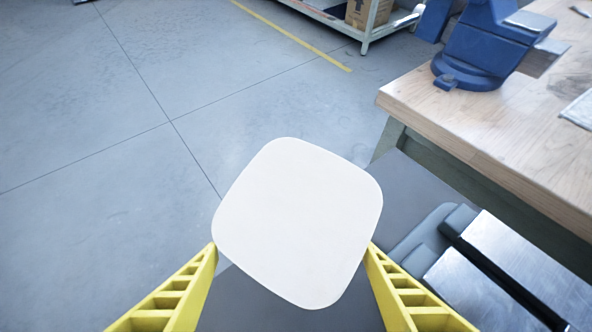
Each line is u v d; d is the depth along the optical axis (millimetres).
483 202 485
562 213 320
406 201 334
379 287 130
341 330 245
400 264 248
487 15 390
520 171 338
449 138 397
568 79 472
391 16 2236
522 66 400
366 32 1958
